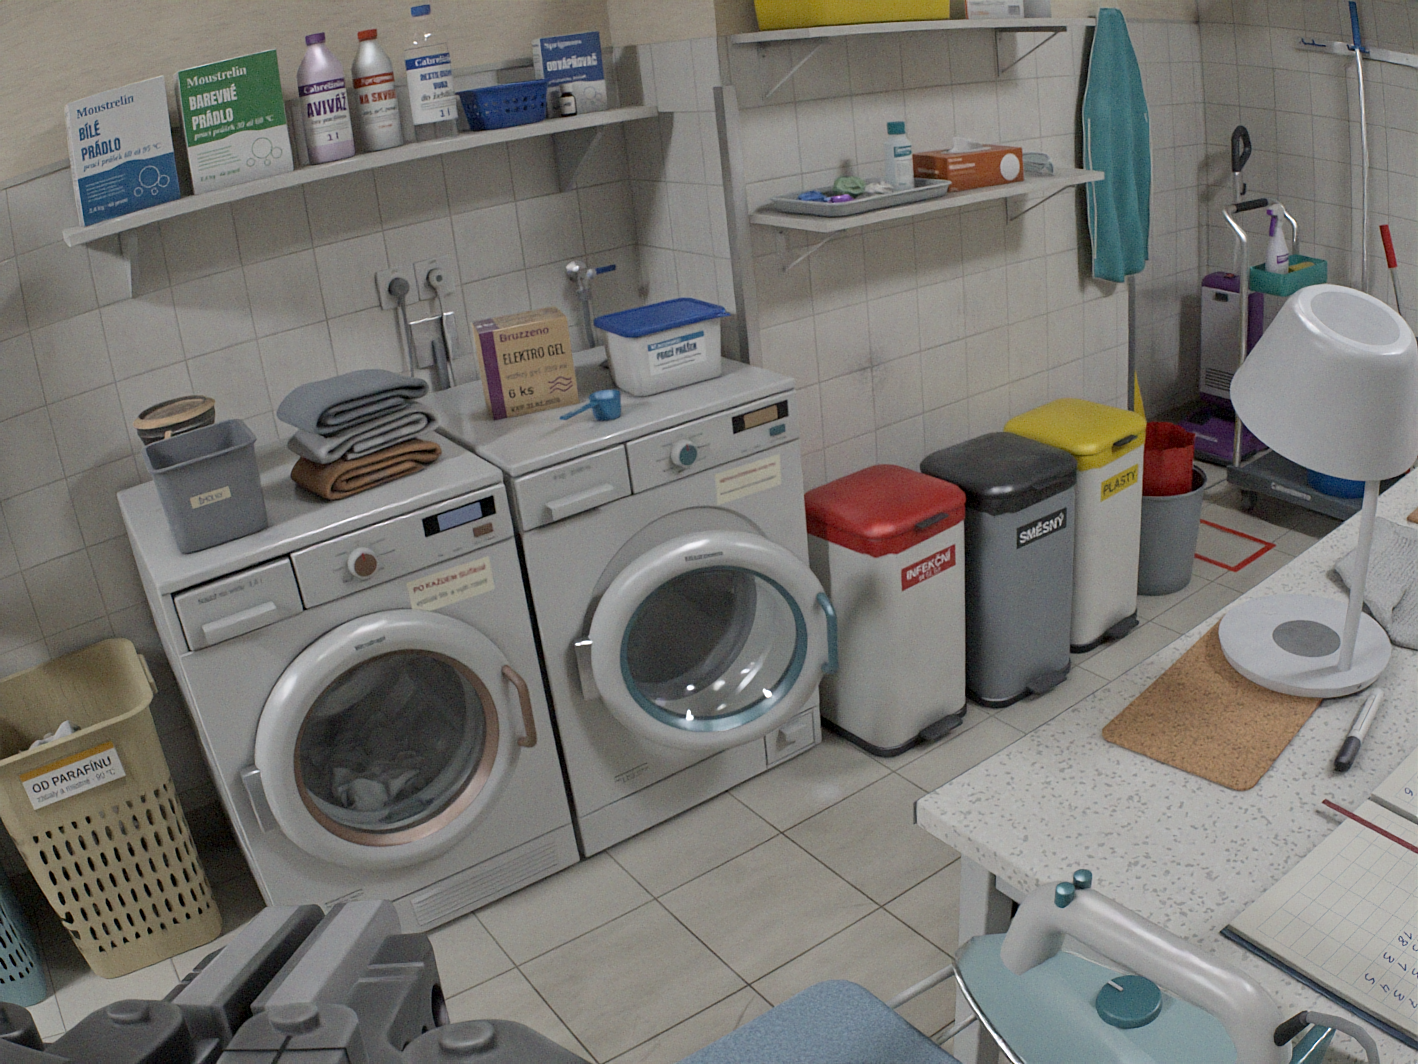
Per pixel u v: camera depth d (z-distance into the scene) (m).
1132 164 2.823
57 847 1.819
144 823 1.916
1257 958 0.727
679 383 2.203
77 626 2.091
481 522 1.906
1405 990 0.642
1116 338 3.045
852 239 2.426
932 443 2.736
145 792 1.901
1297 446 0.922
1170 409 3.993
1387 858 0.776
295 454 2.106
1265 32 3.326
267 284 2.144
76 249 1.897
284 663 1.773
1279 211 3.010
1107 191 2.793
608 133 2.471
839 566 2.380
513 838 2.129
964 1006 1.036
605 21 2.383
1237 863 0.825
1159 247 3.711
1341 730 0.954
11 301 1.845
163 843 1.951
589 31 2.369
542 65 2.215
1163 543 2.908
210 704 1.715
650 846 2.289
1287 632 1.084
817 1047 0.701
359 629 1.797
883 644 2.371
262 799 1.777
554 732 2.152
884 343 2.560
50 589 2.038
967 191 2.304
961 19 2.200
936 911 2.024
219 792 2.112
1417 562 1.207
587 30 2.366
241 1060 0.089
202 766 2.330
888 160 2.262
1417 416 0.909
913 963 1.910
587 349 2.601
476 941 2.064
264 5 1.960
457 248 2.354
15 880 2.103
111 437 2.042
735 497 2.201
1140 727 1.006
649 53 2.301
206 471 1.678
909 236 2.515
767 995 1.880
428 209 2.292
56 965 1.976
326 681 1.777
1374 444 0.892
